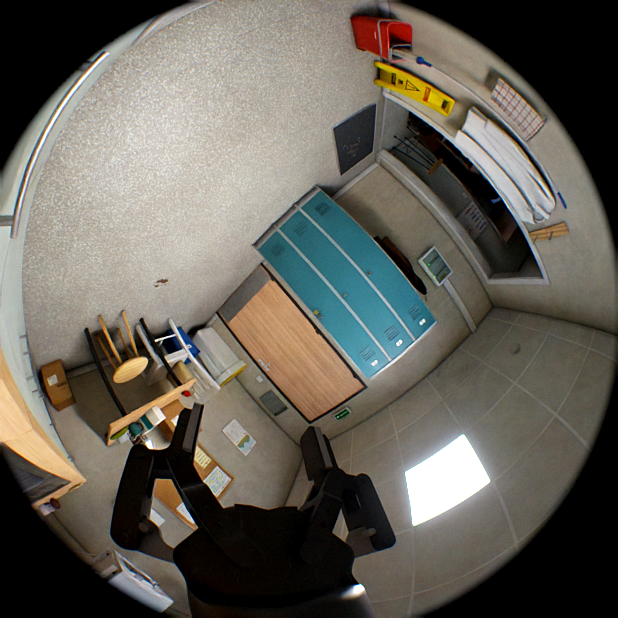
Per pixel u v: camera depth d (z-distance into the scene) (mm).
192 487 58
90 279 761
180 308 1980
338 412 2534
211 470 1526
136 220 796
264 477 1911
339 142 1350
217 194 1124
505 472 429
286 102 726
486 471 574
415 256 2121
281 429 2819
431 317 1668
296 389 2686
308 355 2591
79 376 1014
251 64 382
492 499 352
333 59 464
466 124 526
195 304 2184
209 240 1481
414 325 1722
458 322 2043
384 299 1773
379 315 1802
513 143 288
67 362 875
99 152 324
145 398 1549
